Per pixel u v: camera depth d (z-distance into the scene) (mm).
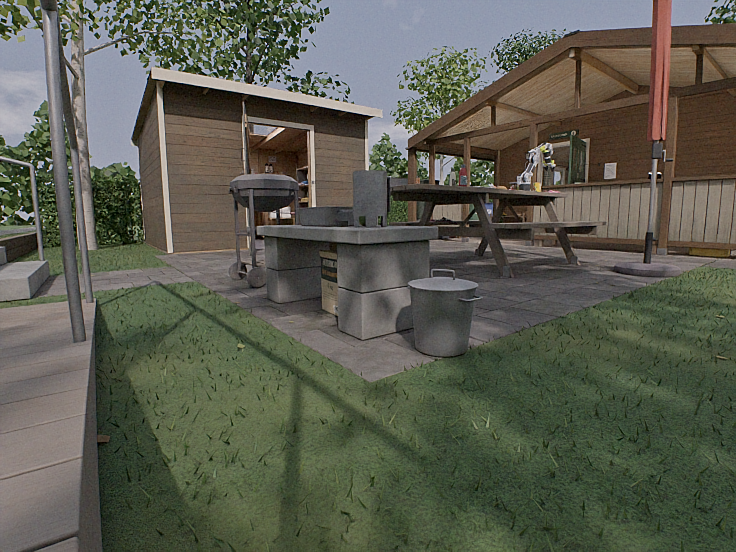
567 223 3274
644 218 4797
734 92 5374
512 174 8838
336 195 6913
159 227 5883
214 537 561
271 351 1405
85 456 427
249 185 2701
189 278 3214
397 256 1616
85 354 876
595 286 2653
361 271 1514
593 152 7342
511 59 14105
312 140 6488
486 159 9496
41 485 345
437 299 1312
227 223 5801
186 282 2996
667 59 2938
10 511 305
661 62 2948
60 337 1110
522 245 6346
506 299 2287
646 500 634
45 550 261
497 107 6504
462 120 7014
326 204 6809
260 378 1184
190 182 5418
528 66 5618
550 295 2380
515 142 8654
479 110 6709
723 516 571
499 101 6480
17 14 5303
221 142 5612
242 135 5781
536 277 3073
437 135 7524
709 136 5847
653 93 3027
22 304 2246
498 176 9102
